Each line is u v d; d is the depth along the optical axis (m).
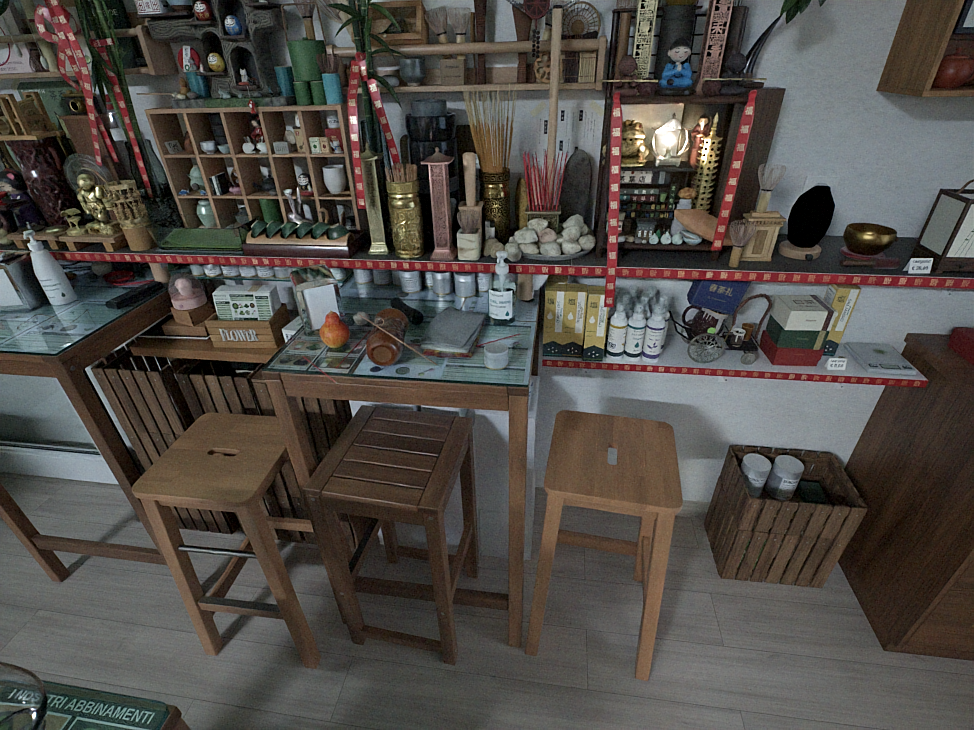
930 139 1.243
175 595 1.808
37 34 1.335
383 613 1.732
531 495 1.707
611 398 1.804
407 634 1.586
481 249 1.316
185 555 1.416
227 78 1.311
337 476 1.291
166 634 1.684
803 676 1.521
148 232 1.430
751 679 1.519
